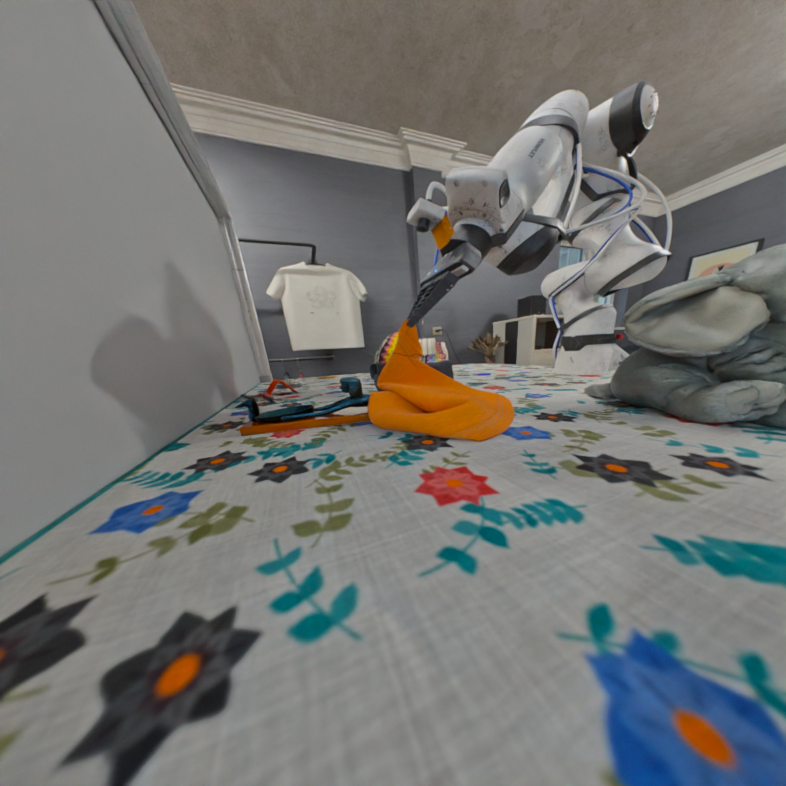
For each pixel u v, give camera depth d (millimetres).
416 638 80
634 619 82
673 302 269
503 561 107
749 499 137
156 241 368
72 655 81
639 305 276
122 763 58
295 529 134
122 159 323
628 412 312
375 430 298
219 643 82
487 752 57
